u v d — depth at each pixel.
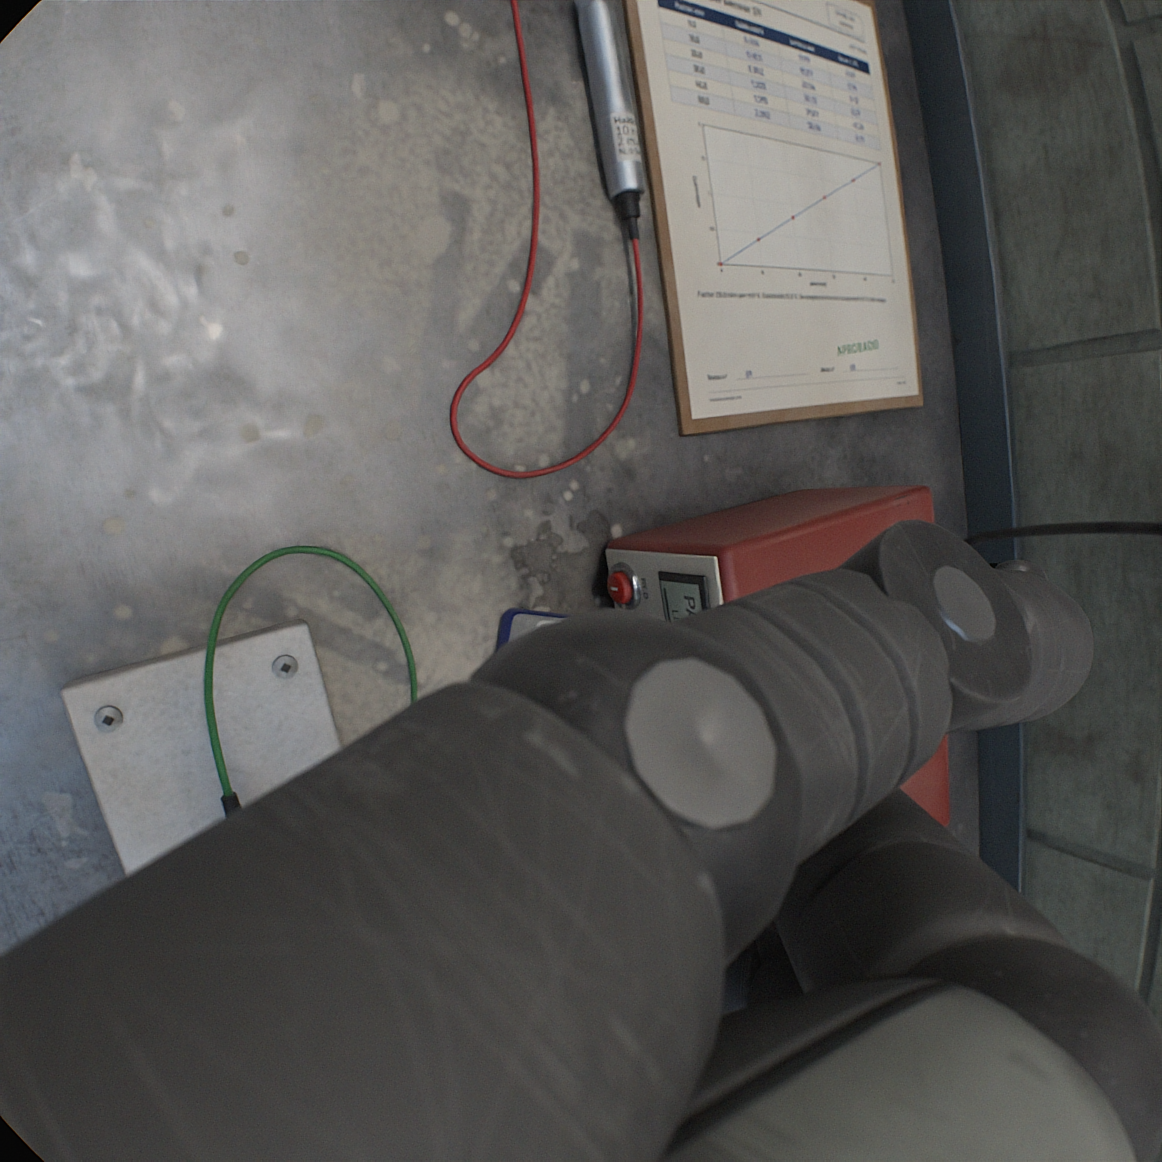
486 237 0.310
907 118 0.474
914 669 0.063
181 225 0.242
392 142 0.283
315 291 0.272
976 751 0.584
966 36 0.447
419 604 0.306
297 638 0.266
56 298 0.222
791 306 0.413
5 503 0.220
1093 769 0.512
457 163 0.299
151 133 0.232
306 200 0.266
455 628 0.316
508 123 0.310
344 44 0.267
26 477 0.223
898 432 0.487
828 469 0.448
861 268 0.447
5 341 0.215
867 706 0.058
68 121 0.216
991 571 0.080
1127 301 0.417
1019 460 0.509
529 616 0.312
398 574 0.300
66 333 0.225
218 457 0.258
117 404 0.237
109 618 0.241
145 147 0.232
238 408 0.260
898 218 0.466
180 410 0.249
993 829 0.588
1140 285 0.408
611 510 0.358
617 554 0.337
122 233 0.232
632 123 0.326
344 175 0.273
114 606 0.242
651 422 0.368
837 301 0.435
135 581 0.245
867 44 0.440
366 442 0.288
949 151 0.475
